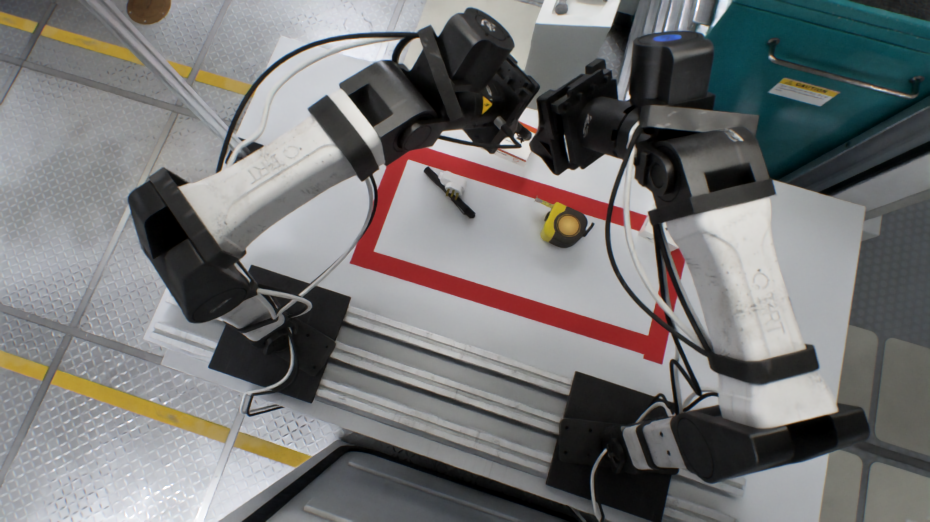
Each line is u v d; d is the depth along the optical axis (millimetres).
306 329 806
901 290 1658
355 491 1092
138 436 1560
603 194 905
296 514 862
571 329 852
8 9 1898
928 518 1504
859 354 1611
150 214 373
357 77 415
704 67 382
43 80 1832
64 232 1705
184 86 689
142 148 1773
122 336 1628
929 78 816
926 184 941
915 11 756
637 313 858
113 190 1738
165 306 861
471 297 864
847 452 1545
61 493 1524
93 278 1668
